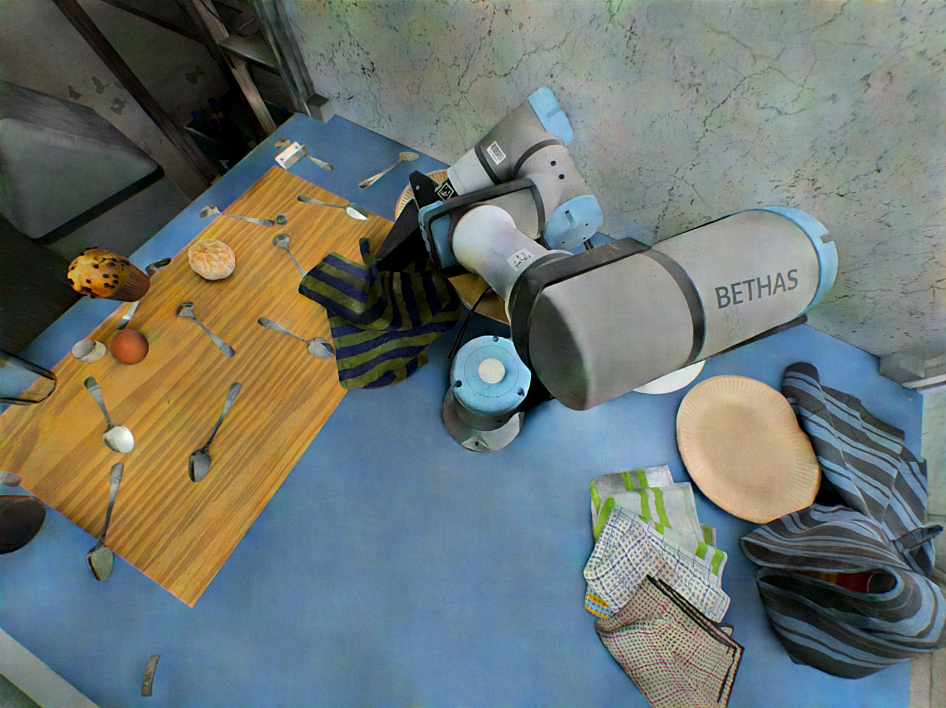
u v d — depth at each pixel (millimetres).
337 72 719
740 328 193
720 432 585
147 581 472
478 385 383
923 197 443
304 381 583
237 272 651
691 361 201
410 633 467
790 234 196
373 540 504
